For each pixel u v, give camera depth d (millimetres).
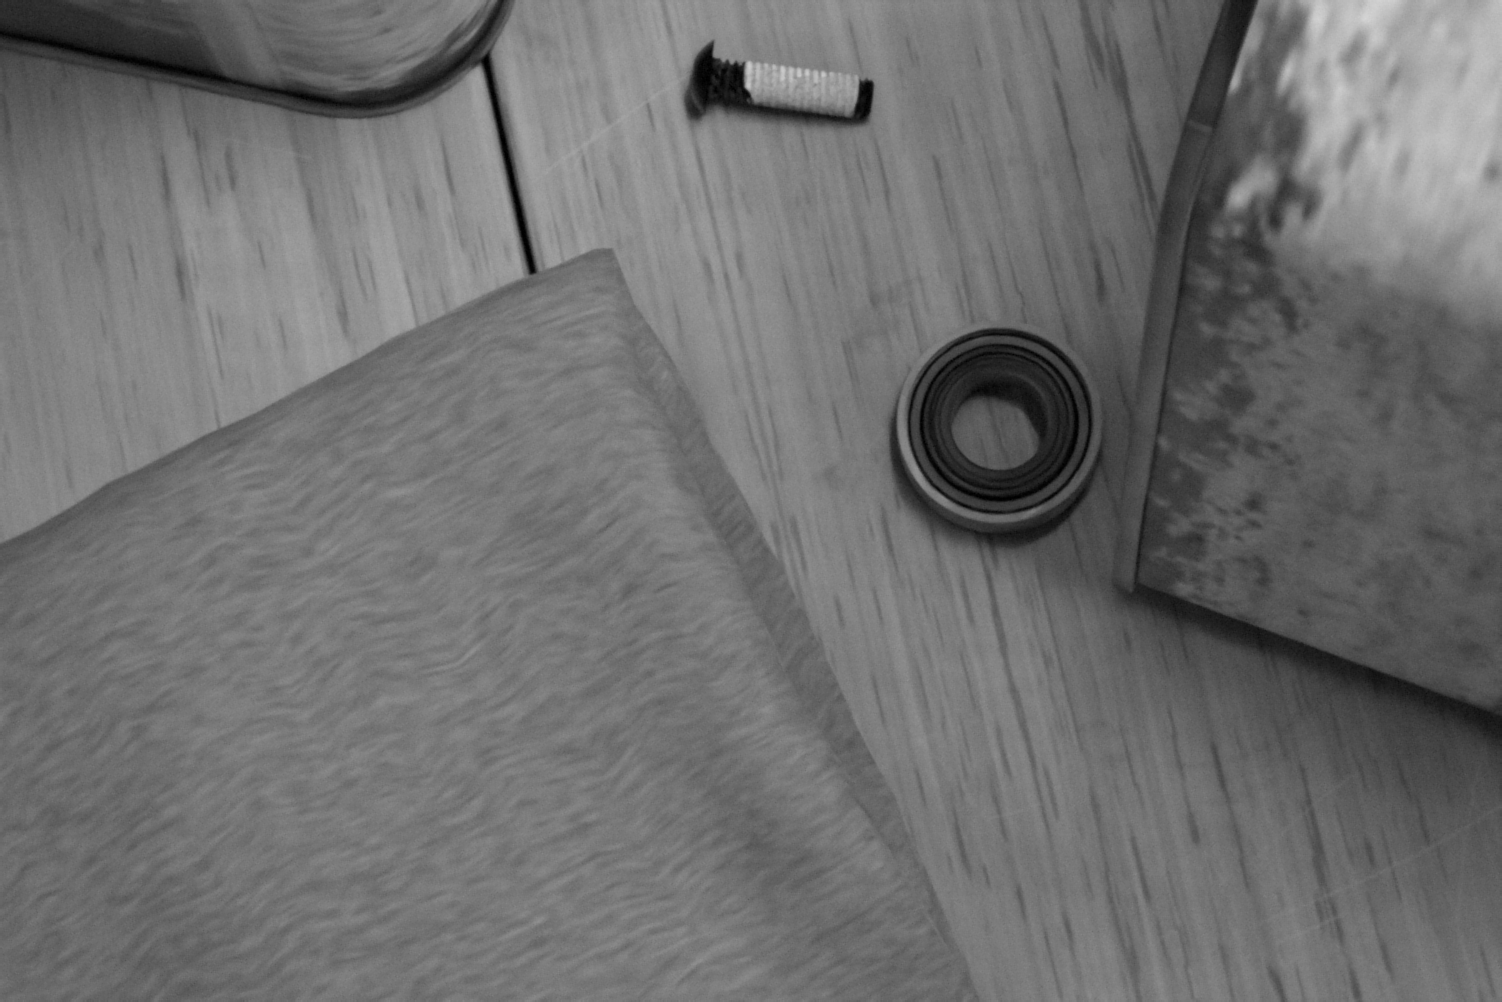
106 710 608
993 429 632
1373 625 572
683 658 608
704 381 636
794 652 618
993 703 623
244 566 613
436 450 618
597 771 614
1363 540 529
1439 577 533
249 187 647
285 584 614
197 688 607
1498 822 615
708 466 623
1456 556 520
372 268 643
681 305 639
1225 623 623
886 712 623
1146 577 596
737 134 645
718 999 605
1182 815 617
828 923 601
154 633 608
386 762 611
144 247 646
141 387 641
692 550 612
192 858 602
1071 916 615
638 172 644
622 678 613
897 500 630
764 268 640
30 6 634
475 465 618
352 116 647
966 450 632
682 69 648
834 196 642
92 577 610
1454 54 414
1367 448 488
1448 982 610
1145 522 565
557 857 610
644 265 641
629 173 644
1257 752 619
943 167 642
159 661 608
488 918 604
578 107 647
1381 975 611
